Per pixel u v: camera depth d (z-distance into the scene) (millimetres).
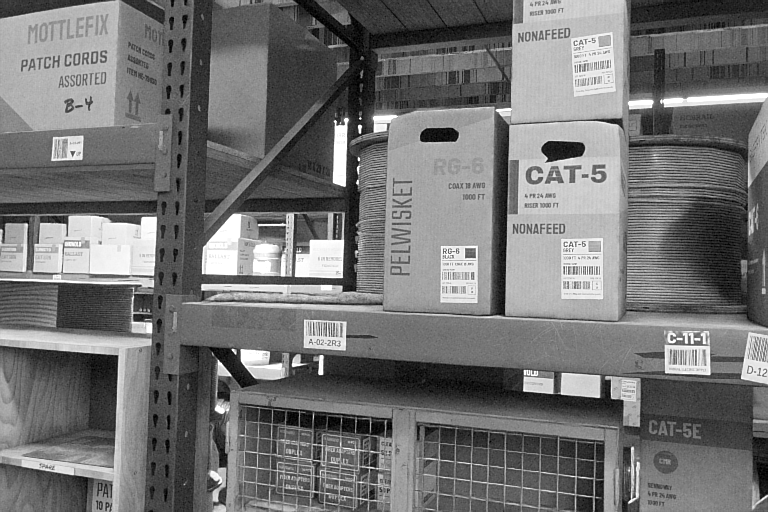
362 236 2065
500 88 9593
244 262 6507
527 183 1231
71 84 1616
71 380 1890
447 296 1271
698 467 1552
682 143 1696
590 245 1186
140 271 6786
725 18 2069
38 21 1660
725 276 1727
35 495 1783
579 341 1165
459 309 1262
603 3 1199
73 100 1611
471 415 1296
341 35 2330
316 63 2364
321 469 1528
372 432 1550
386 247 1317
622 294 1303
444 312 1273
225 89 2101
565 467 1546
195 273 1500
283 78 2148
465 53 7967
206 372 1805
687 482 1559
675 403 1575
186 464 1479
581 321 1168
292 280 1960
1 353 1682
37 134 1613
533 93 1235
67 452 1675
